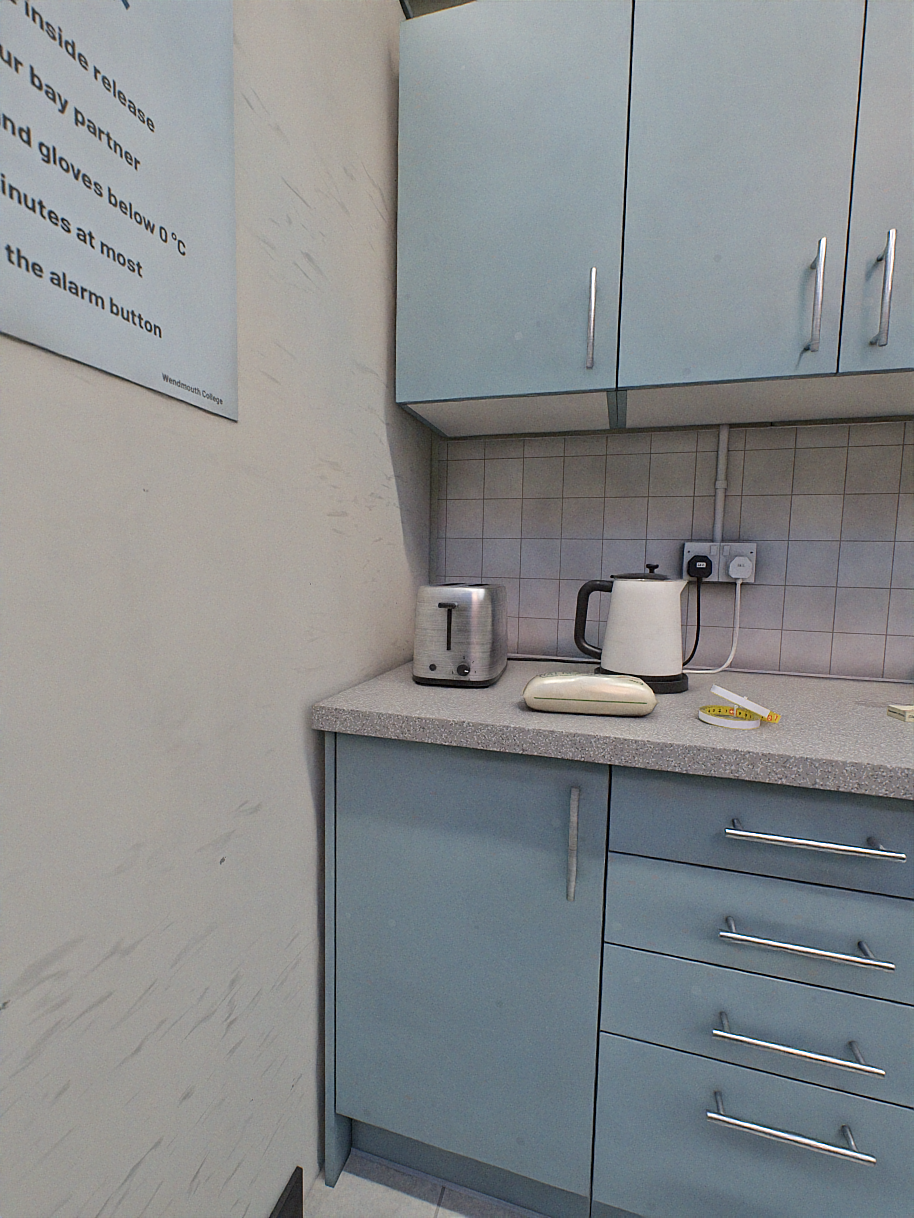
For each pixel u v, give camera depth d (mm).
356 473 1048
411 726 846
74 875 531
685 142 943
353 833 936
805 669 1232
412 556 1346
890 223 871
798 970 754
